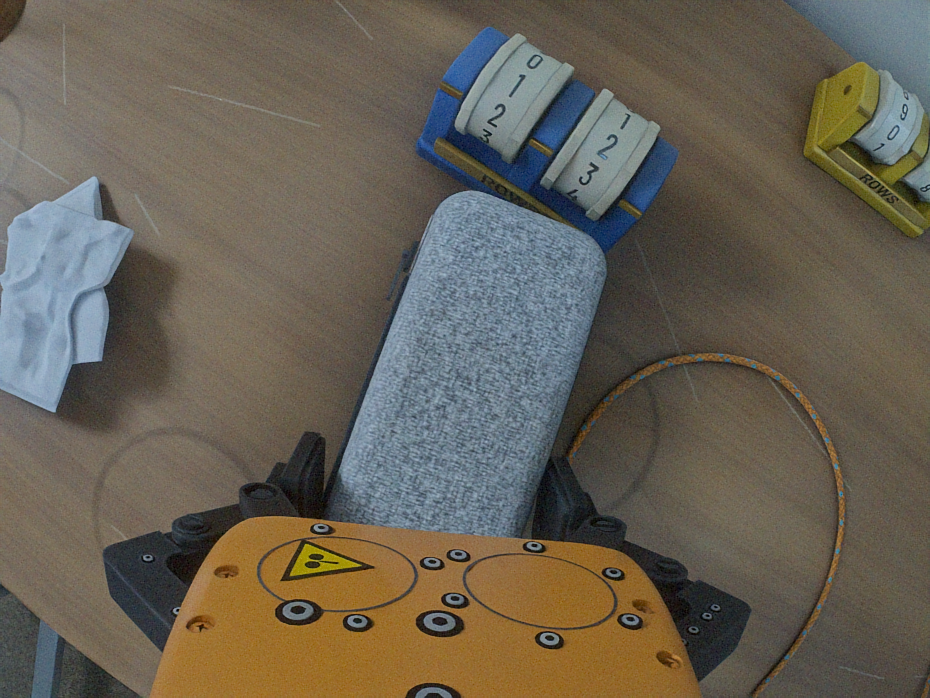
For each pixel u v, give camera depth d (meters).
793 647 0.242
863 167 0.260
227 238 0.239
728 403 0.256
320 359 0.237
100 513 0.217
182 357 0.230
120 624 0.211
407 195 0.250
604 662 0.099
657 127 0.211
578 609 0.116
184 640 0.093
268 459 0.229
